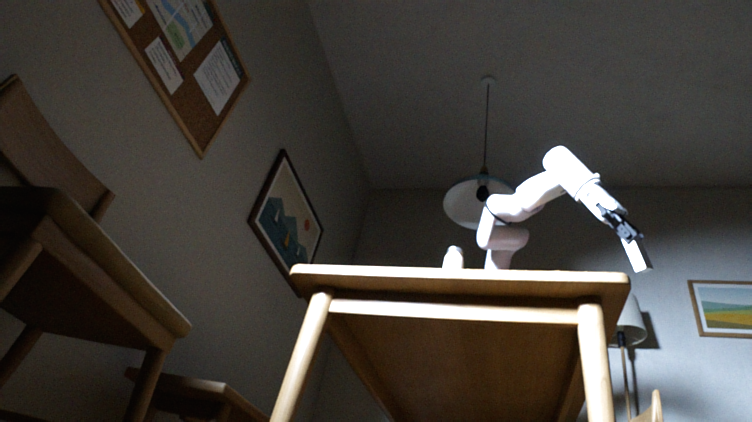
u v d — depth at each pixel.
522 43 2.428
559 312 1.000
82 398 1.137
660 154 2.816
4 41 0.938
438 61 2.618
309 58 2.480
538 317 1.004
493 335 1.223
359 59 2.701
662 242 2.760
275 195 2.120
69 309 0.759
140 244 1.350
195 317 1.600
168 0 1.410
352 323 1.316
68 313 0.778
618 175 3.026
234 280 1.837
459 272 1.042
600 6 2.179
